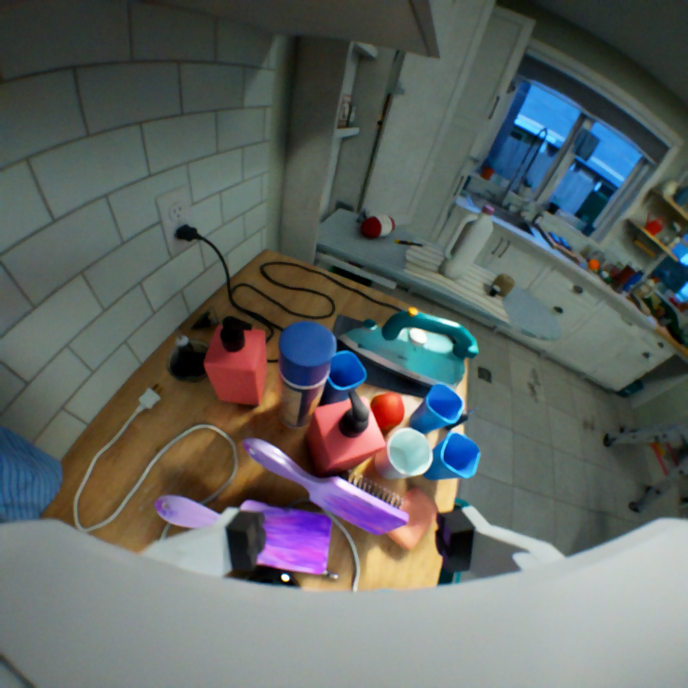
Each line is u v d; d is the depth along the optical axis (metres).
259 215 0.622
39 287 0.208
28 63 0.084
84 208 0.225
